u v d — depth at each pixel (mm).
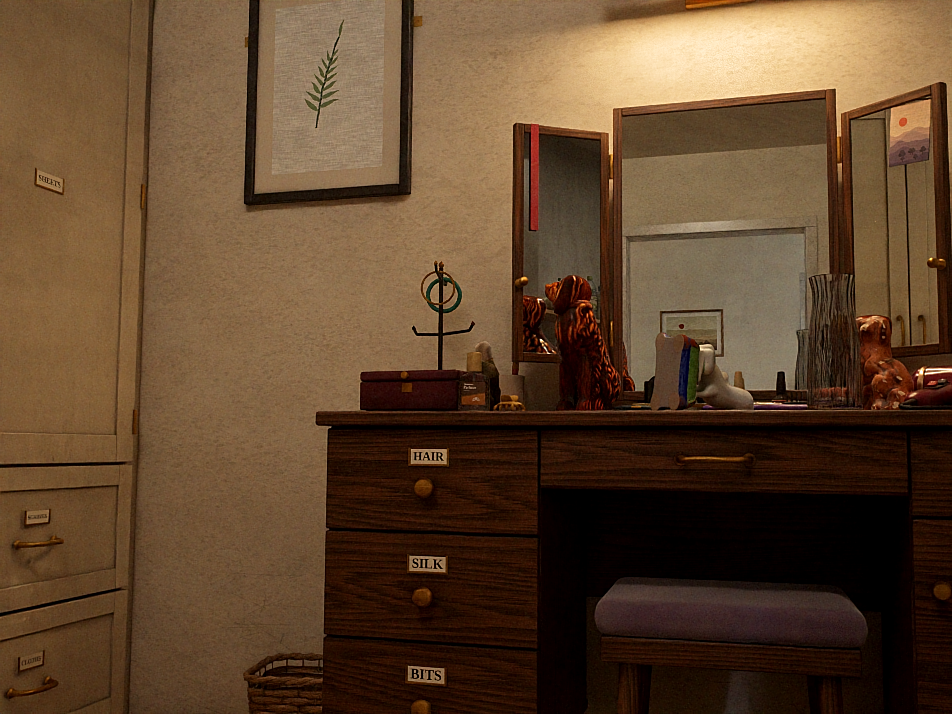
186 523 2239
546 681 1578
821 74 1918
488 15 2127
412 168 2149
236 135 2282
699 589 1586
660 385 1570
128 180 2220
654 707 1913
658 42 2015
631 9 2037
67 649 2012
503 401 1674
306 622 2135
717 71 1976
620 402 1979
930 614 1372
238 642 2178
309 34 2232
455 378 1627
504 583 1548
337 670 1617
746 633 1418
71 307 2040
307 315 2193
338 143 2189
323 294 2186
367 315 2152
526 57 2095
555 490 1667
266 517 2183
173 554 2242
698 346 1539
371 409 1679
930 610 1372
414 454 1607
